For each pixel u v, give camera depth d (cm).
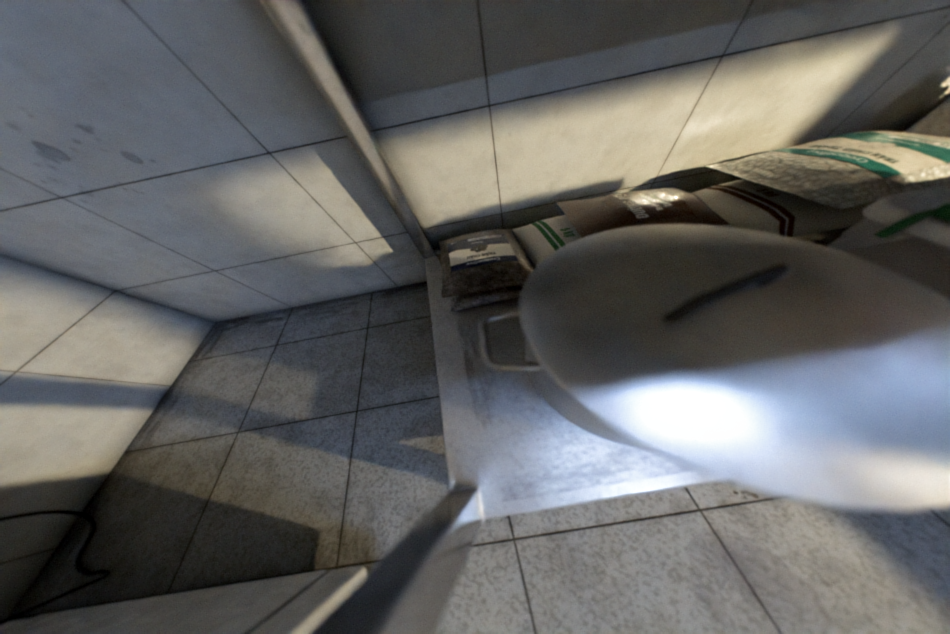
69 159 37.3
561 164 50.9
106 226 47.7
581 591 32.8
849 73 43.7
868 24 37.7
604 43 34.9
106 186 41.4
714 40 36.5
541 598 32.9
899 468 11.7
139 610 31.9
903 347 14.7
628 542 35.1
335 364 64.4
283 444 52.2
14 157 36.1
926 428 12.3
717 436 13.5
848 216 43.5
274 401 59.6
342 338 70.3
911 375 13.7
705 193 53.3
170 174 41.3
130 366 61.7
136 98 32.6
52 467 47.6
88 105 32.4
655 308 18.9
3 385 45.6
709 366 15.5
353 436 51.1
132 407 59.8
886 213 28.3
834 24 37.1
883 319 15.9
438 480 43.7
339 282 75.0
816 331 15.9
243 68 31.6
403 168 46.5
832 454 12.3
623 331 18.1
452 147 44.5
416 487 43.5
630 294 20.2
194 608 30.1
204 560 41.0
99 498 50.4
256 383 64.1
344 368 63.1
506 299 47.2
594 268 23.2
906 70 44.7
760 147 54.8
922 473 11.5
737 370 15.1
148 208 45.8
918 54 42.6
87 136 35.2
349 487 45.0
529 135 44.7
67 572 42.8
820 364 14.6
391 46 31.9
